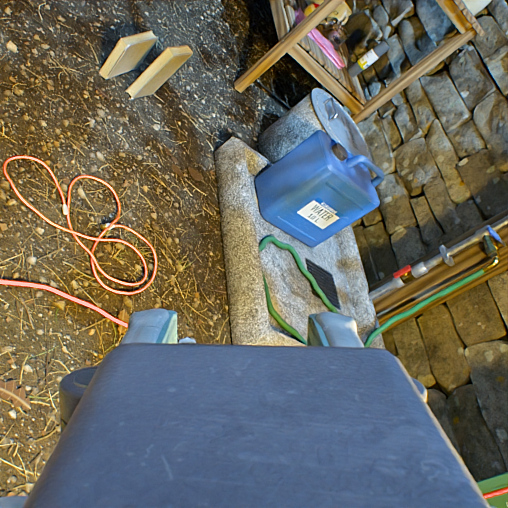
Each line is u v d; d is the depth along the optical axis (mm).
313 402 50
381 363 58
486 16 2365
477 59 2315
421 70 2324
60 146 1391
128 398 50
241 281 1548
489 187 2061
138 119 1693
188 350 60
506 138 2068
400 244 2234
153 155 1656
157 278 1405
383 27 2826
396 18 2767
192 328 1406
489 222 1818
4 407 960
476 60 2318
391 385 54
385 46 2404
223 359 58
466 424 1773
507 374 1751
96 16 1815
